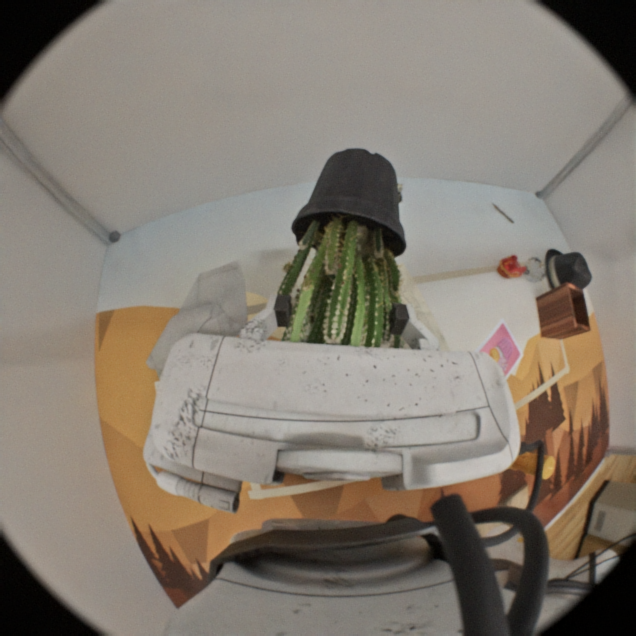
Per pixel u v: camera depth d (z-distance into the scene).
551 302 0.457
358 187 0.158
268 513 0.367
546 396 0.446
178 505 0.353
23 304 0.211
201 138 0.369
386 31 0.191
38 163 0.174
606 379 0.459
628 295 0.345
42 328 0.264
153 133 0.306
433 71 0.270
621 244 0.338
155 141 0.326
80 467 0.265
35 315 0.246
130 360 0.438
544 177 0.571
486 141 0.455
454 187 0.625
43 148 0.159
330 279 0.180
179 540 0.321
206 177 0.480
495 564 0.066
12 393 0.152
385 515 0.372
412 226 0.562
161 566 0.281
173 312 0.475
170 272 0.502
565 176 0.503
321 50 0.235
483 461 0.071
